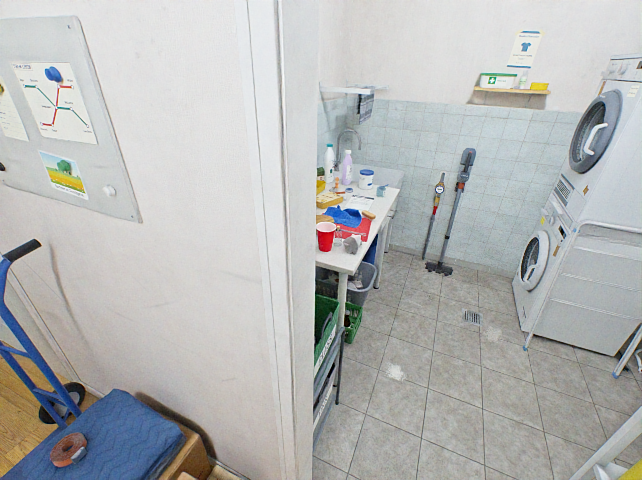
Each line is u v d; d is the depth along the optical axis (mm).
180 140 574
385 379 1823
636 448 1525
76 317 1252
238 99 484
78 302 1166
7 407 1618
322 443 1506
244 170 546
